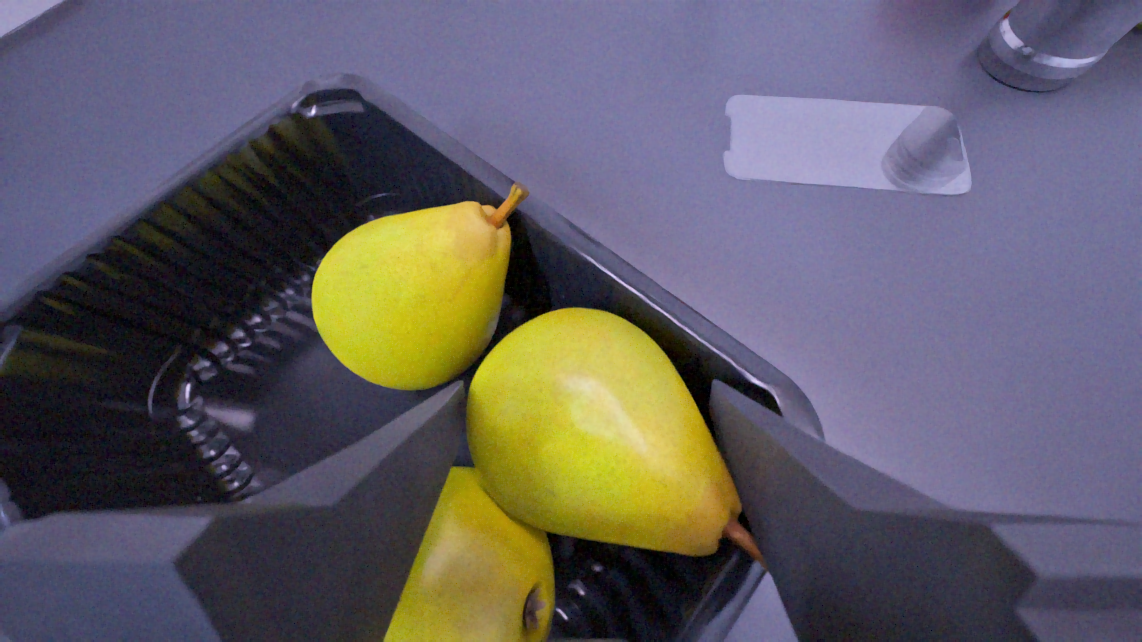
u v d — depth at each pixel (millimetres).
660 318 132
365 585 80
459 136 250
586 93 257
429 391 193
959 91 241
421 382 155
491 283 149
